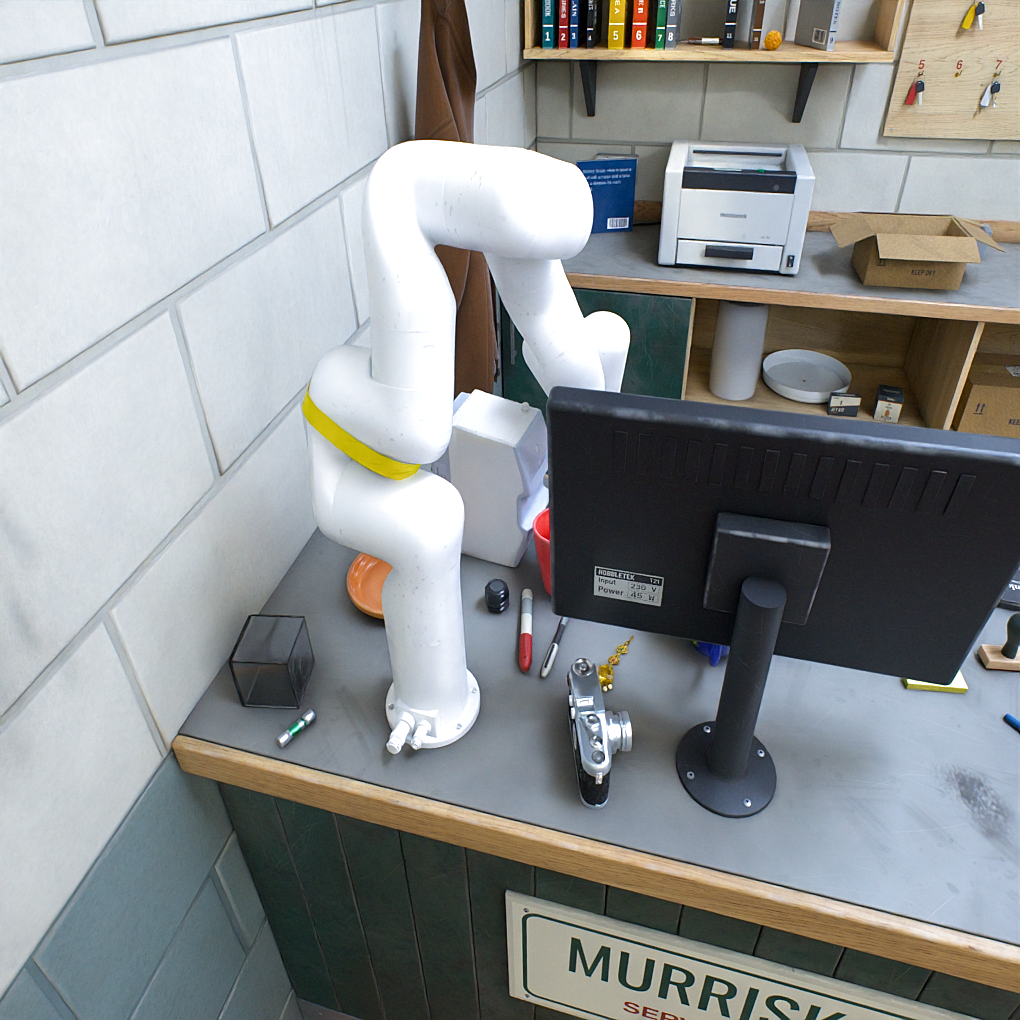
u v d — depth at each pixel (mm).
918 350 2410
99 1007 830
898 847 769
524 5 2172
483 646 1005
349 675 971
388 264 645
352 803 851
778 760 854
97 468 740
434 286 658
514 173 621
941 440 618
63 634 720
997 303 1919
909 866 753
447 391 704
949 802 807
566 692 941
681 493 713
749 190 2005
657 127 2394
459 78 1306
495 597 1034
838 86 2203
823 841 776
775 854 767
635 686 945
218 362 916
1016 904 721
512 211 626
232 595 1003
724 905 760
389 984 1199
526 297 846
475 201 634
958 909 719
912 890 734
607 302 2171
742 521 701
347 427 718
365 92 1229
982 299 1942
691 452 677
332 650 1006
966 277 2066
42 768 712
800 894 734
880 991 839
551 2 2074
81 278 695
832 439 632
